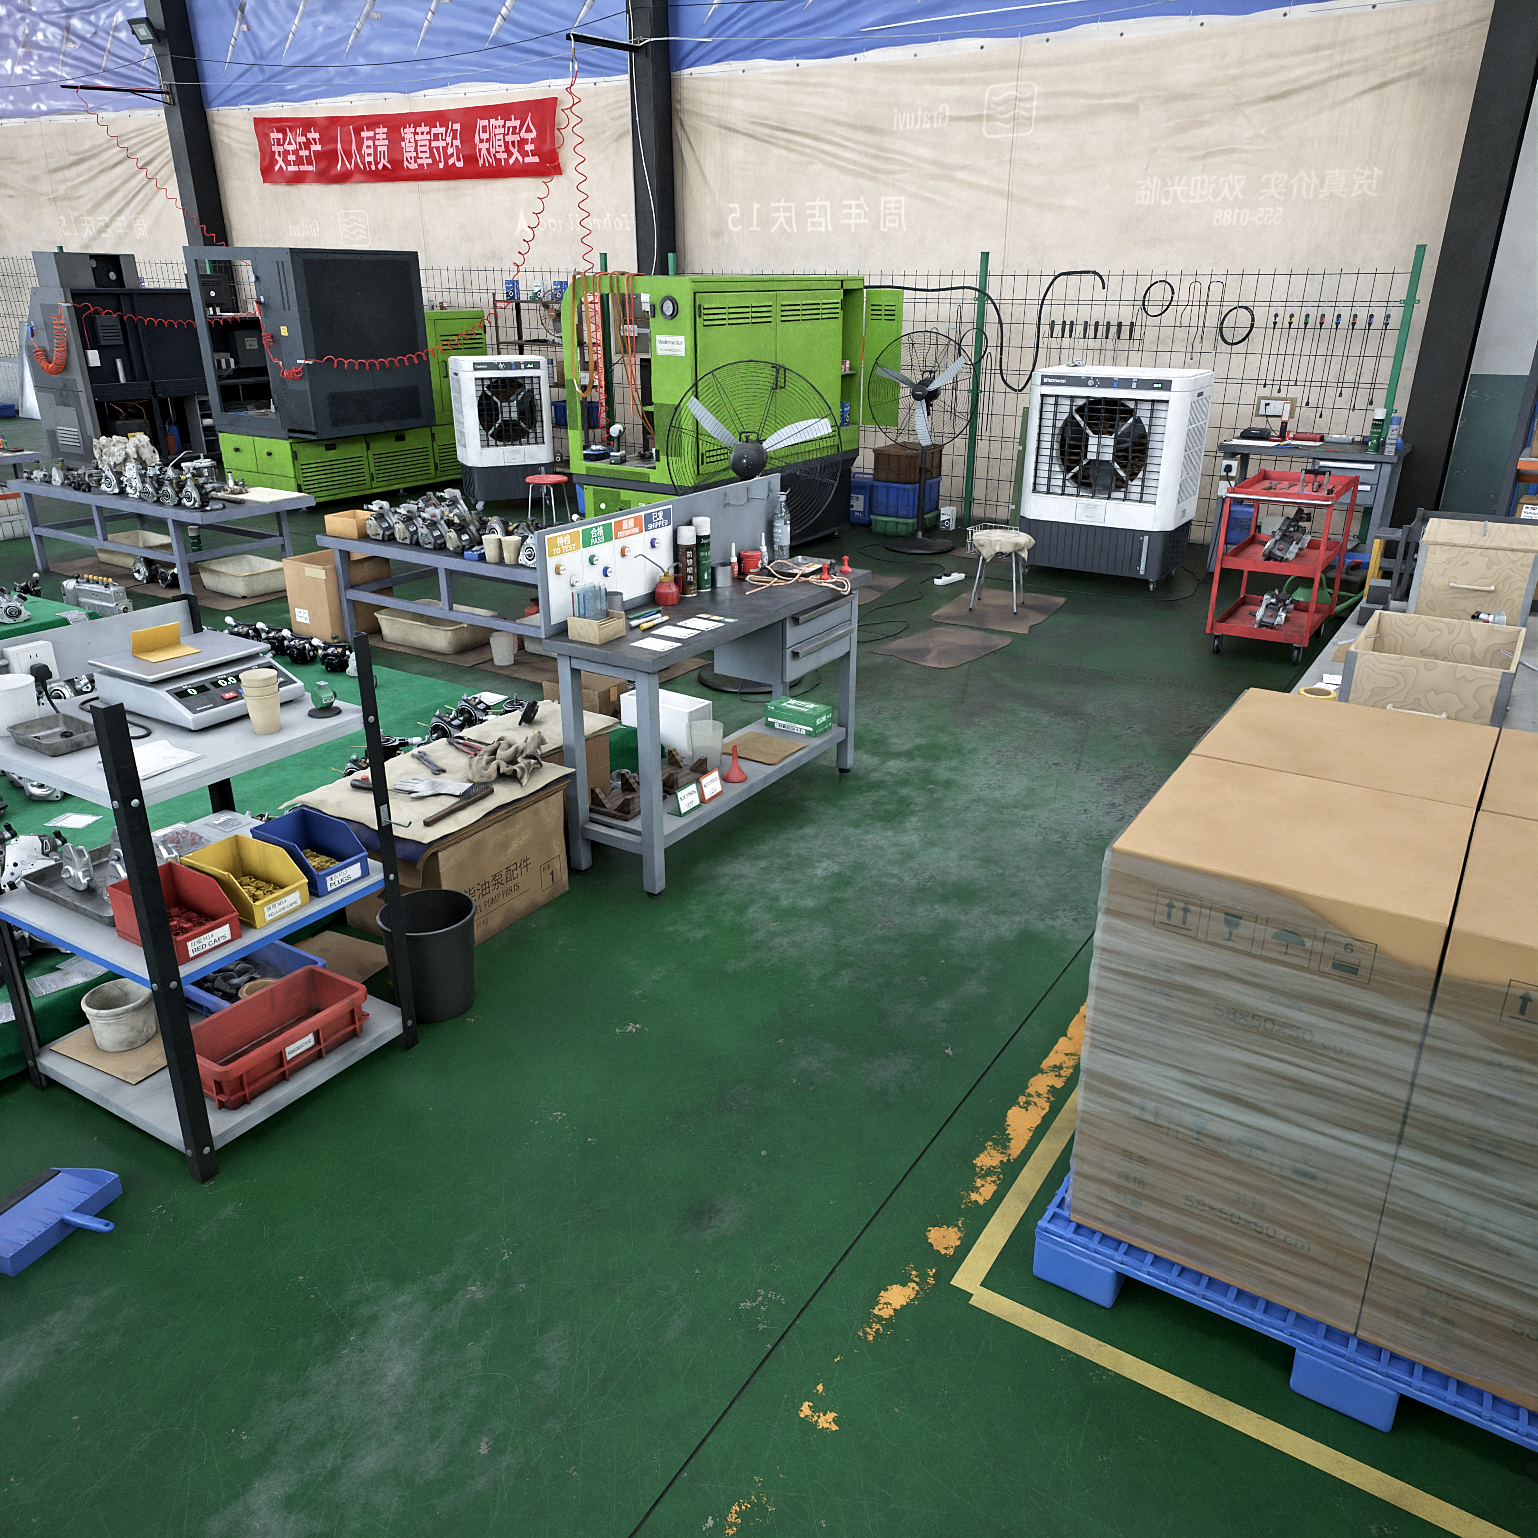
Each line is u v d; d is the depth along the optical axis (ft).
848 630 14.704
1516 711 12.140
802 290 27.025
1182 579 25.681
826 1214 8.411
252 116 41.426
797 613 13.793
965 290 30.353
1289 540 19.906
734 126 32.244
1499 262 24.542
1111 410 25.542
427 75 36.959
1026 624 22.368
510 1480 6.605
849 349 28.282
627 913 12.300
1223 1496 6.555
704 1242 8.168
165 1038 8.298
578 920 12.166
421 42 36.640
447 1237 8.213
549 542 11.851
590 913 12.298
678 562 13.447
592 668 12.029
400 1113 9.401
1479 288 23.885
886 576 25.844
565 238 36.238
